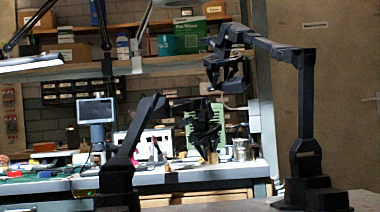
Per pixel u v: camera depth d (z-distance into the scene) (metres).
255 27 2.993
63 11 4.770
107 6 4.751
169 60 2.845
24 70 2.879
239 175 2.301
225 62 2.328
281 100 4.776
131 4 4.743
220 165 2.438
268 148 2.994
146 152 2.873
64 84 4.591
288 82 4.772
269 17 4.776
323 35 4.757
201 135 2.450
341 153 4.756
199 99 2.406
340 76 4.753
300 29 4.765
